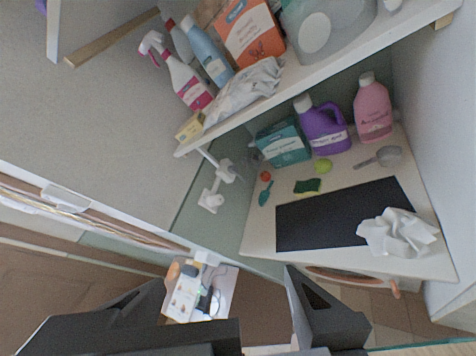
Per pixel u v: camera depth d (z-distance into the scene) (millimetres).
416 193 473
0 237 1218
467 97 211
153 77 567
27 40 357
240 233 784
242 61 463
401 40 426
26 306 1262
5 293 1203
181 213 570
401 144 570
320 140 672
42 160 347
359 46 236
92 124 420
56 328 70
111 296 1644
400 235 433
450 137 274
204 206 633
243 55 451
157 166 531
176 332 67
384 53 562
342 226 542
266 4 368
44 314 1320
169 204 542
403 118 569
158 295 114
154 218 500
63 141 376
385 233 431
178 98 632
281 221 695
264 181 863
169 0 584
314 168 687
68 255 1461
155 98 561
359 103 540
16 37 346
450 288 428
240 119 385
